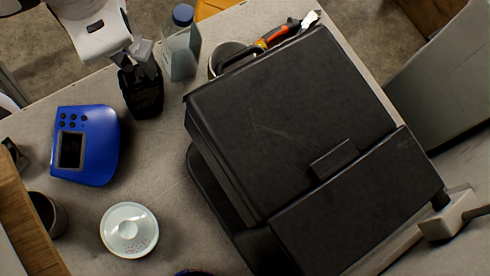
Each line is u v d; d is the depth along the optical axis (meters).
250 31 0.963
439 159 1.418
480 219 0.598
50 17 1.919
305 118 0.525
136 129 0.838
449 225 0.616
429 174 0.498
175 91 0.882
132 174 0.799
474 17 1.114
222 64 0.612
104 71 0.879
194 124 0.548
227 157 0.494
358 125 0.529
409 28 2.154
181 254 0.747
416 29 2.158
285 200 0.479
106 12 0.498
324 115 0.530
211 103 0.518
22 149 0.785
